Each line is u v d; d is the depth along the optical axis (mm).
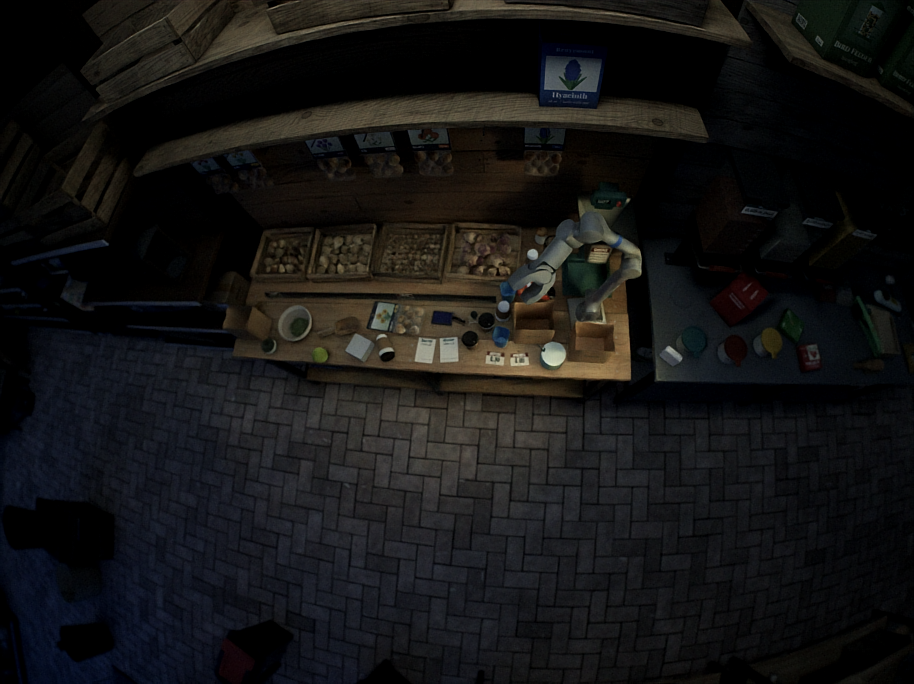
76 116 992
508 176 1459
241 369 2651
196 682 1874
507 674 1825
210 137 1026
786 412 2105
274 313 1793
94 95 898
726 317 1505
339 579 2118
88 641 1699
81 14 605
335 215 1796
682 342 1528
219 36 738
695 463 2107
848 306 1460
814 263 1166
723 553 1895
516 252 1737
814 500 1878
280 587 2121
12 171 896
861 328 1413
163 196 1602
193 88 1025
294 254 1854
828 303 1483
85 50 746
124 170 1167
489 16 616
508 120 880
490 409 2369
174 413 2602
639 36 815
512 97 908
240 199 1673
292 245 1868
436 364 1620
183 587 2147
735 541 1907
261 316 1695
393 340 1676
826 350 1415
